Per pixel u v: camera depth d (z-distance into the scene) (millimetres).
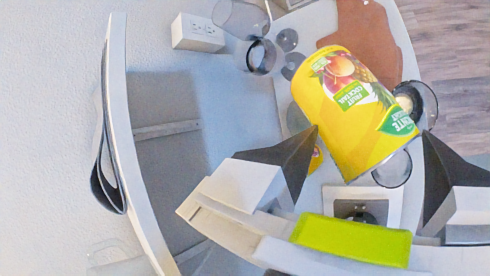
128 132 128
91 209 200
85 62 202
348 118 106
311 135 116
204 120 385
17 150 110
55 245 134
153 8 291
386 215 293
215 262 365
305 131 120
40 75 139
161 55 313
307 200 473
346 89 108
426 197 58
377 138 90
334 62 118
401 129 83
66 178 176
